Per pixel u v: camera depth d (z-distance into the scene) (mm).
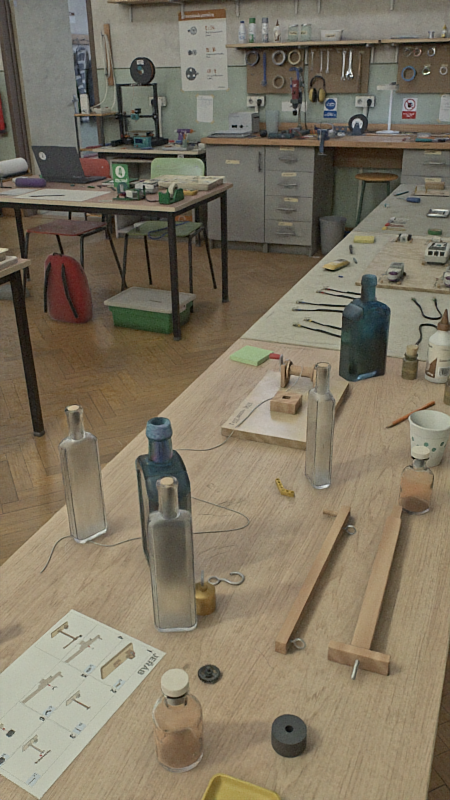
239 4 5398
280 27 5357
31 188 4021
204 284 4703
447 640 824
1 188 4043
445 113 5177
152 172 4384
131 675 785
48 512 2317
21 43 6422
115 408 3016
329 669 788
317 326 1819
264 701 750
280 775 671
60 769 680
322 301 2009
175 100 5907
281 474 1166
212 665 789
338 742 703
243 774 673
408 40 4860
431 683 767
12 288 2529
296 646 815
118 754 695
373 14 5083
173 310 3675
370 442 1258
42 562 968
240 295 4464
